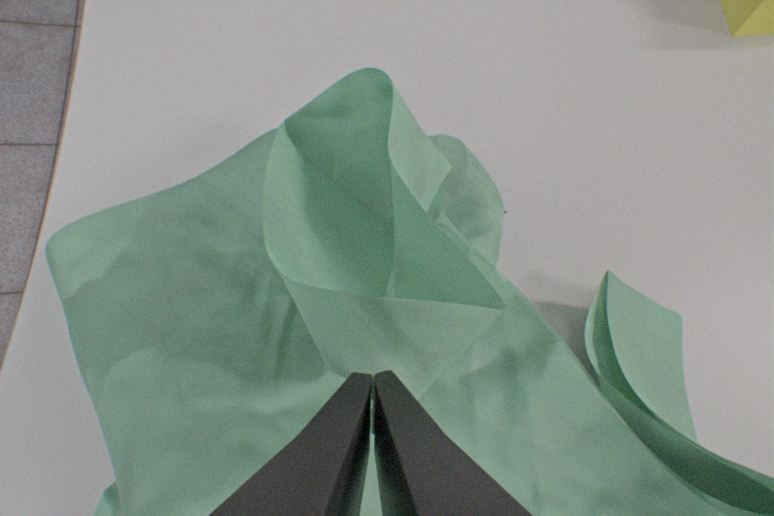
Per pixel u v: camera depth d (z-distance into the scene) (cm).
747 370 21.0
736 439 19.8
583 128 26.0
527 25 28.9
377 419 10.5
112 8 27.3
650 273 22.6
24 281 114.4
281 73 26.4
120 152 23.7
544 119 26.1
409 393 10.2
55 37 143.9
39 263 21.2
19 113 132.8
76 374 19.4
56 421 18.7
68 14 147.7
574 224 23.5
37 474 18.0
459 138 25.3
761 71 27.9
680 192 24.5
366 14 28.6
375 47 27.6
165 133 24.3
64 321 20.2
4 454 18.3
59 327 20.1
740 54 28.4
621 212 23.9
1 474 18.0
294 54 27.0
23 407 18.9
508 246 22.8
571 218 23.6
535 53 28.0
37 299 20.5
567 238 23.1
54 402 19.0
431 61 27.4
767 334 21.7
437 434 8.7
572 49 28.2
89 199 22.5
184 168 23.5
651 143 25.7
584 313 21.6
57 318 20.2
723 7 29.8
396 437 8.6
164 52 26.4
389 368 11.4
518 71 27.4
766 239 23.6
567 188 24.3
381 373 11.2
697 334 21.5
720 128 26.3
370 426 11.1
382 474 10.0
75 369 19.5
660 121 26.3
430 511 6.8
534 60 27.8
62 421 18.7
